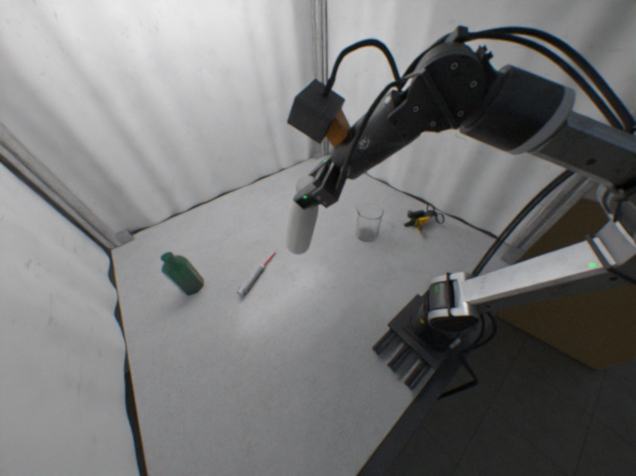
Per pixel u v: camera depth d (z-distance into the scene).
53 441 0.299
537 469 0.926
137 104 0.667
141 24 0.587
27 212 0.520
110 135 0.665
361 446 0.399
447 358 0.494
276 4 0.745
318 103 0.233
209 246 0.776
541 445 0.976
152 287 0.668
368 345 0.519
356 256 0.708
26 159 0.551
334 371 0.486
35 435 0.284
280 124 0.986
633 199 0.189
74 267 0.543
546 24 0.450
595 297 0.976
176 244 0.792
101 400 0.415
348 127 0.263
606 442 0.969
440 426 1.040
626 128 0.202
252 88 0.835
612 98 0.207
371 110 0.196
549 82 0.172
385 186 0.976
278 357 0.512
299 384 0.472
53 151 0.612
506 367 1.192
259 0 0.705
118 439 0.393
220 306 0.611
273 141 1.019
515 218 0.372
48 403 0.326
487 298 0.343
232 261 0.722
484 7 0.507
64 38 0.519
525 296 0.310
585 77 0.448
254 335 0.550
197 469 0.390
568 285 0.273
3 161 0.547
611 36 0.403
